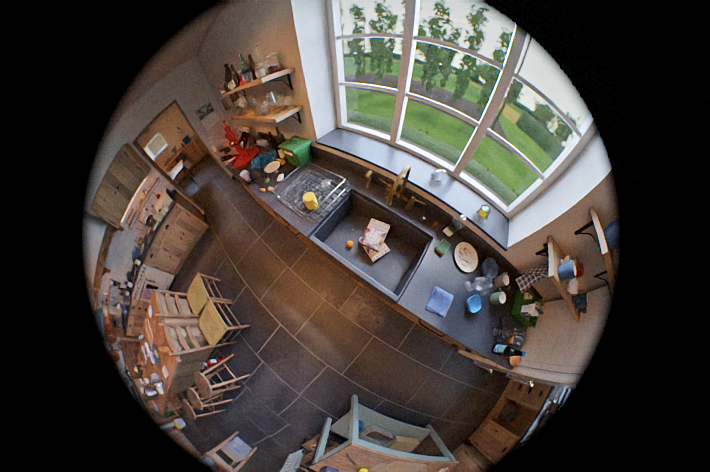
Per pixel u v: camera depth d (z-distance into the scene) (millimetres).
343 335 1420
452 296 706
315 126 938
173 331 649
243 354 1266
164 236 1234
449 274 770
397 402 1020
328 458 295
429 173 846
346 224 1209
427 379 1118
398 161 892
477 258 776
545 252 363
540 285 496
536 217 417
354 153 934
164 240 1250
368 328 1443
